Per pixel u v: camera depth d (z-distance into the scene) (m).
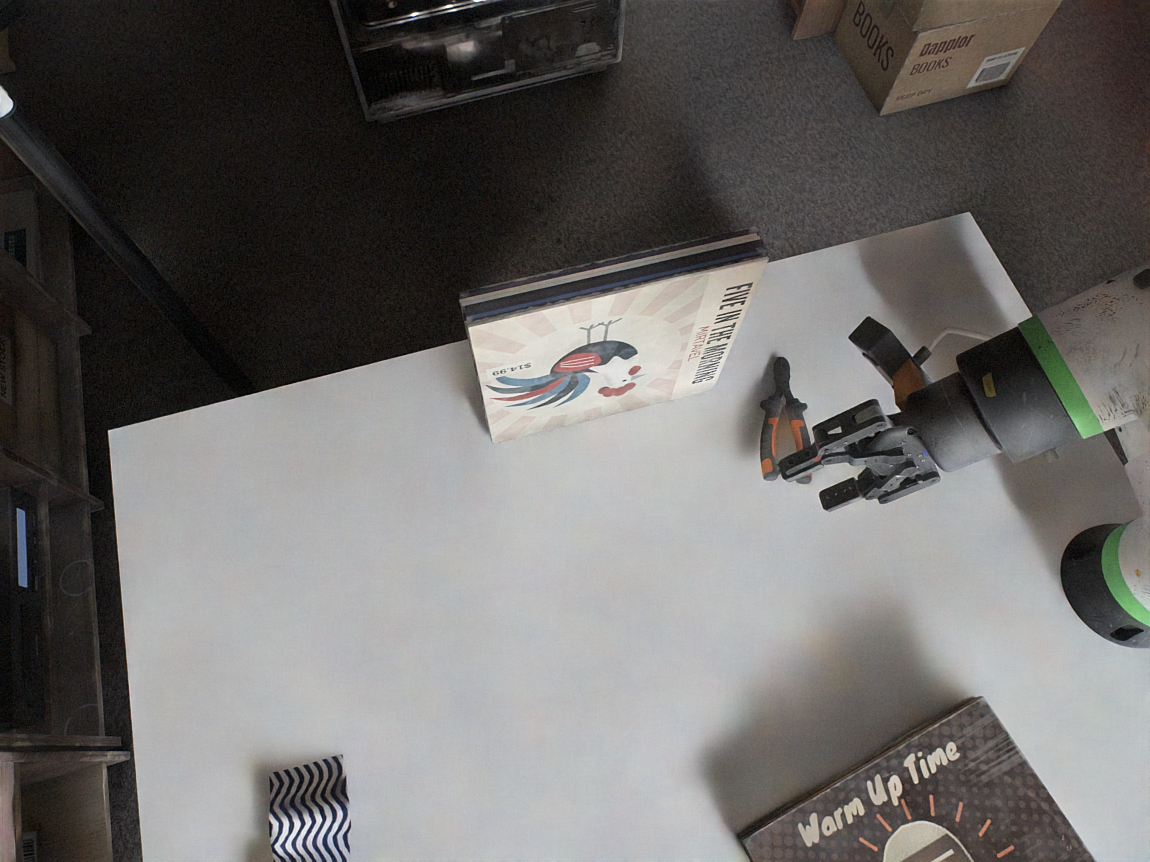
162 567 0.975
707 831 0.870
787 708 0.922
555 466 1.035
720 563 0.988
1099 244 2.066
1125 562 0.887
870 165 2.158
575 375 0.918
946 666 0.943
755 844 0.828
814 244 2.053
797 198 2.110
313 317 1.946
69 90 2.219
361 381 1.078
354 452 1.038
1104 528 0.978
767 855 0.824
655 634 0.952
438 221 2.063
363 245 2.031
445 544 0.992
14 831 1.180
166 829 0.863
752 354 1.104
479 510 1.010
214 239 2.031
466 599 0.965
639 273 0.782
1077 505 1.024
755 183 2.128
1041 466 1.045
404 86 2.090
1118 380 0.556
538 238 2.047
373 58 1.981
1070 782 0.895
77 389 1.786
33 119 2.176
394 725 0.908
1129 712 0.926
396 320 1.945
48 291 1.760
